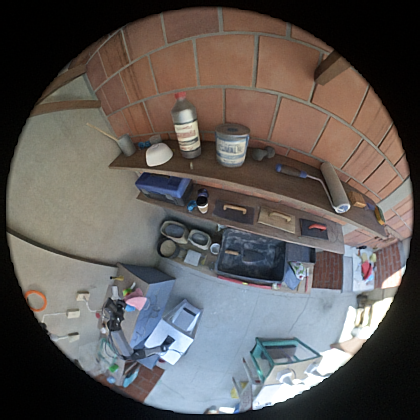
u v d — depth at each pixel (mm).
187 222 1676
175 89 288
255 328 1049
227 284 1444
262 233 583
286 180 326
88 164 464
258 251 870
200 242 1474
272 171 349
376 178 178
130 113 400
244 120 347
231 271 764
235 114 337
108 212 723
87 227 548
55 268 252
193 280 1500
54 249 284
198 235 1523
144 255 1300
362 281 433
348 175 294
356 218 226
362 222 212
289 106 234
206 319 1190
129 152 469
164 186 586
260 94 241
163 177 624
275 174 341
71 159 338
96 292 585
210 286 1446
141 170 420
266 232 584
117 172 720
